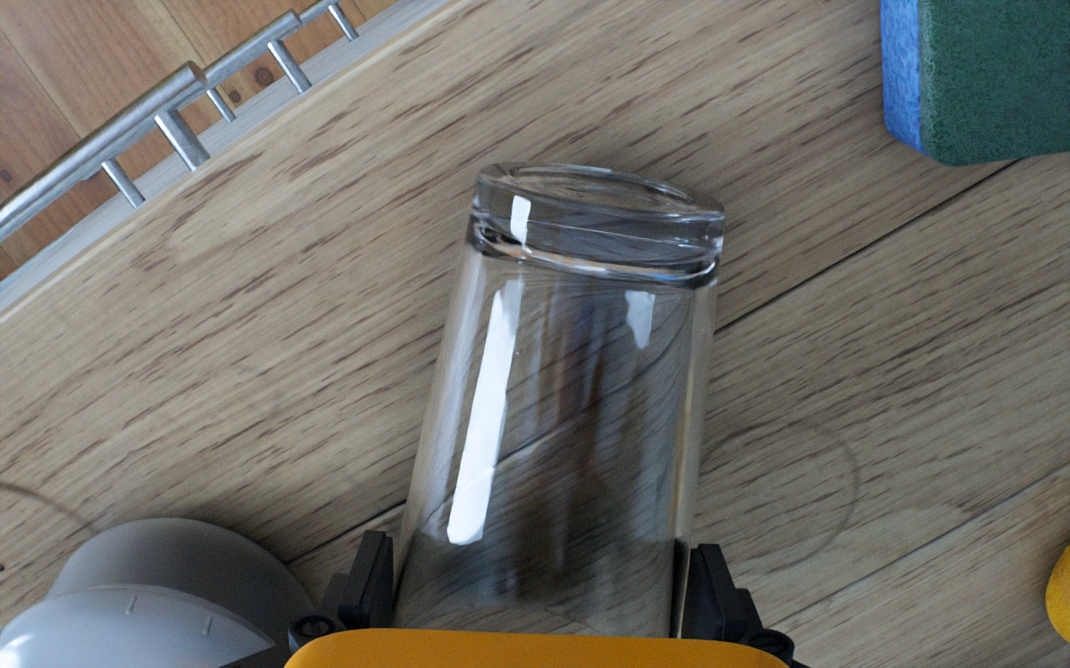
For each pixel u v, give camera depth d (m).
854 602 0.323
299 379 0.269
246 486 0.284
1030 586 0.329
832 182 0.255
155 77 1.061
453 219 0.252
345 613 0.203
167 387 0.268
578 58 0.236
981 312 0.276
